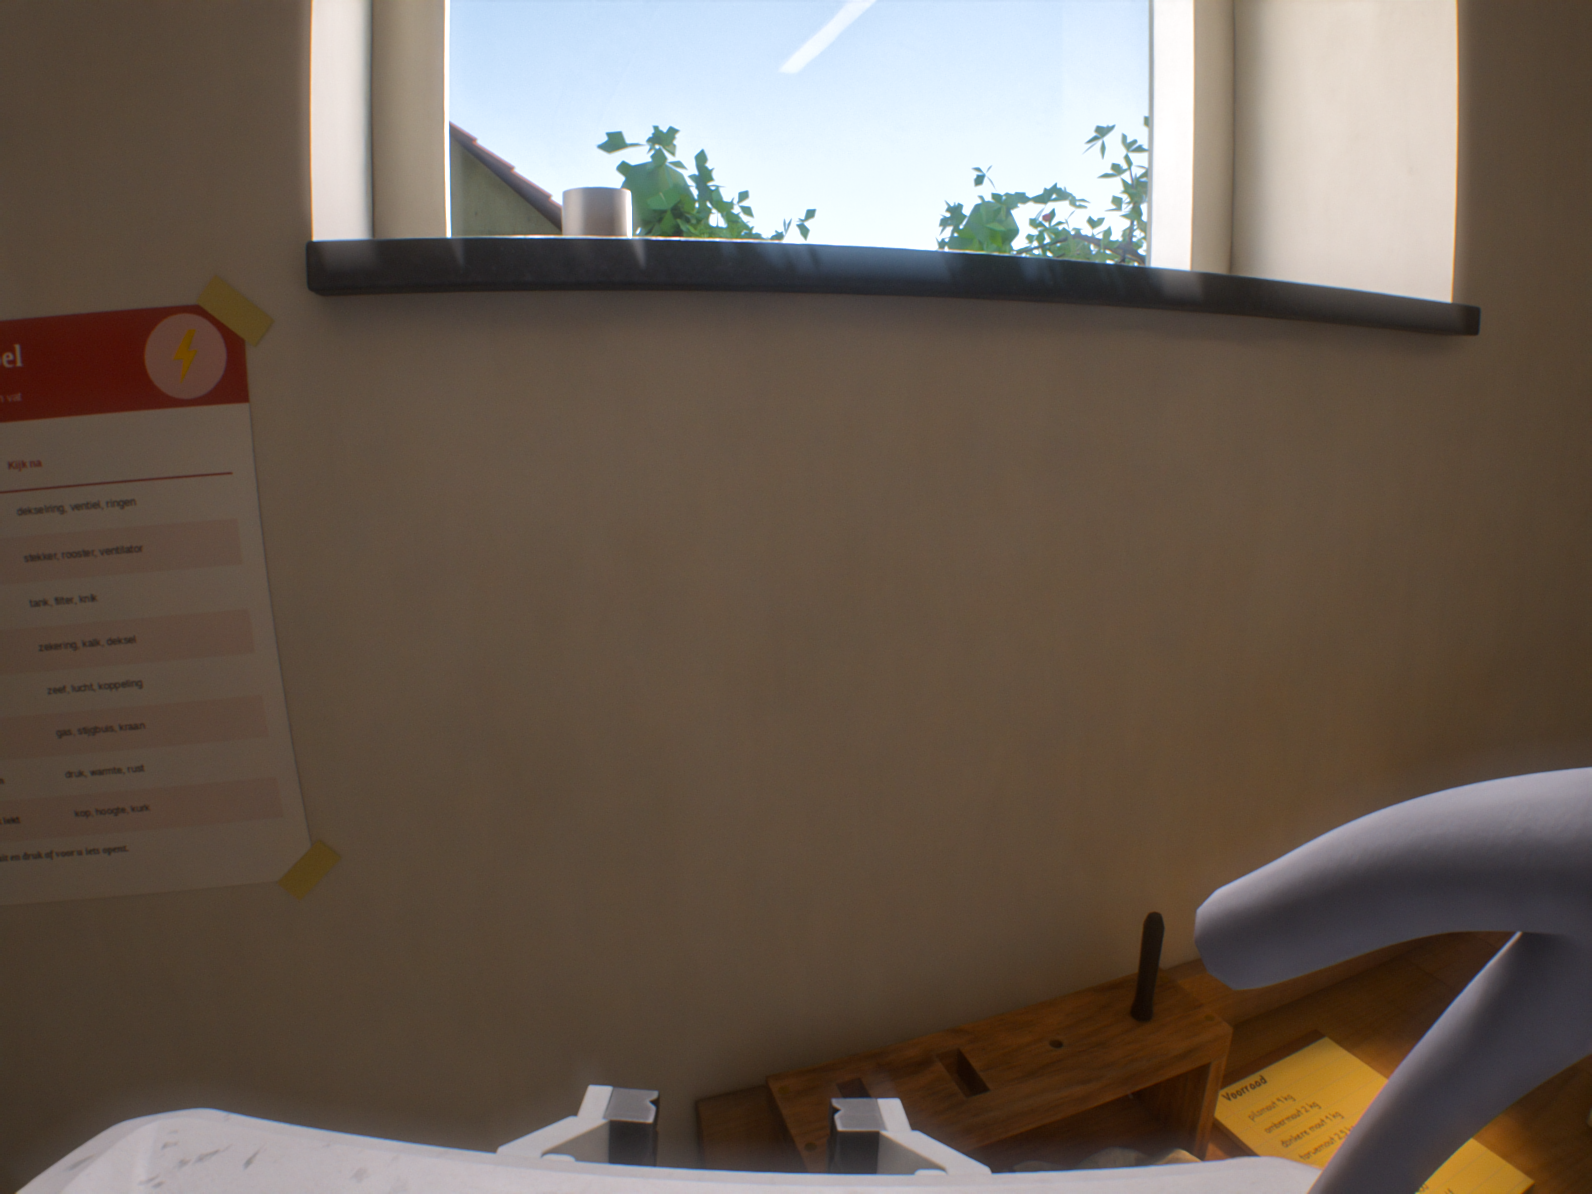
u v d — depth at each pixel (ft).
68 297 1.199
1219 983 2.332
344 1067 1.604
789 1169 1.652
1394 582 2.346
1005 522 1.866
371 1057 1.620
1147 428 1.945
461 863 1.612
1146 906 2.251
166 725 1.377
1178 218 2.938
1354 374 2.140
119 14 1.134
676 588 1.653
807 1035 1.963
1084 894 2.163
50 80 1.117
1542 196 2.300
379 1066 1.629
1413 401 2.238
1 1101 1.363
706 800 1.760
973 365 1.769
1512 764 2.778
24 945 1.341
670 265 1.437
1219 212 2.910
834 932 1.929
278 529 1.392
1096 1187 0.433
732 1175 0.434
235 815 1.445
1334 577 2.251
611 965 1.761
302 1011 1.554
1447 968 2.559
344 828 1.523
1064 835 2.098
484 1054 1.703
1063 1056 1.804
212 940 1.470
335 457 1.403
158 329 1.259
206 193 1.246
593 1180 0.412
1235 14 2.778
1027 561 1.904
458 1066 1.688
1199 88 2.788
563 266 1.379
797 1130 1.617
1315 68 2.520
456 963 1.646
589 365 1.518
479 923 1.647
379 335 1.389
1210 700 2.176
